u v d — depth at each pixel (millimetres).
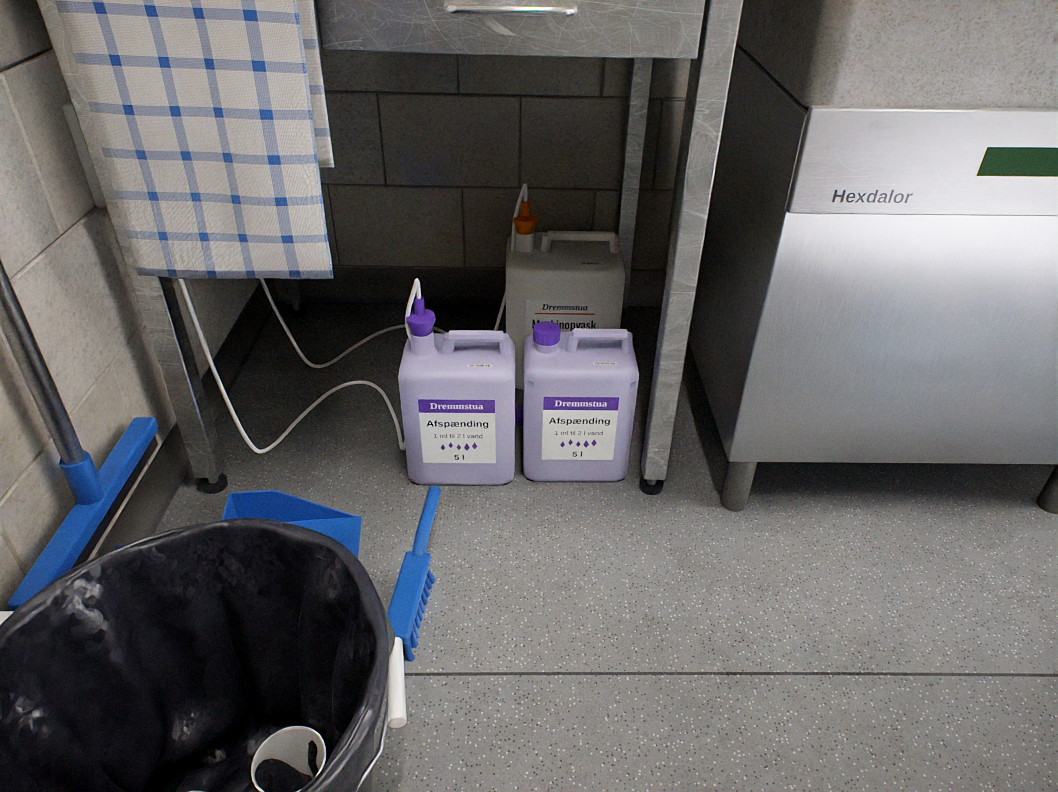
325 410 1521
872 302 1059
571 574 1196
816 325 1079
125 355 1151
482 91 1590
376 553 1221
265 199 901
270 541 821
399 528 1266
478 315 1840
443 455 1306
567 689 1034
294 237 935
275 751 883
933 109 894
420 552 1142
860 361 1116
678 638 1105
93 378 1066
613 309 1486
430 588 1165
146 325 1126
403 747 964
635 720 1001
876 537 1278
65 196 999
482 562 1211
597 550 1238
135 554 795
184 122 854
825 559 1236
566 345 1271
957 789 941
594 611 1140
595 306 1475
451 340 1242
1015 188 951
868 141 912
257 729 959
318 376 1616
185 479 1350
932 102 902
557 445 1312
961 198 957
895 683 1056
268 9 791
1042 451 1226
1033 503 1356
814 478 1394
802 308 1062
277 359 1664
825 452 1218
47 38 962
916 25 853
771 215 1027
